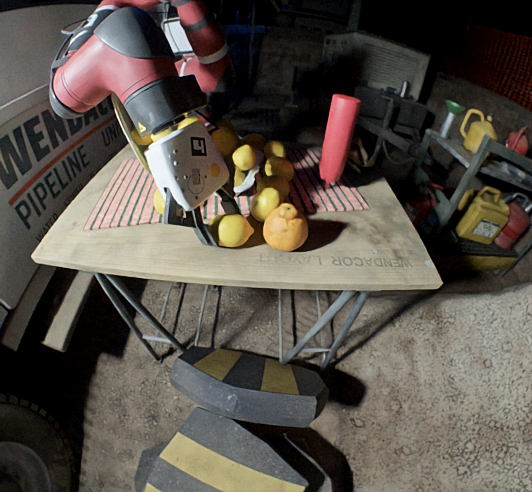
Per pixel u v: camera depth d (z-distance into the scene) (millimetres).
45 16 296
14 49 257
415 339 746
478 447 344
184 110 250
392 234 427
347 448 693
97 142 797
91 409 703
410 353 733
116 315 1053
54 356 822
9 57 255
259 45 6109
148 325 1044
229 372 603
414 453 499
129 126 392
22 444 294
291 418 492
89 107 247
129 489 499
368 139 3071
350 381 863
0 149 341
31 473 268
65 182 648
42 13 278
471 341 547
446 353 607
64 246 347
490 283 1338
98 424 665
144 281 1220
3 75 264
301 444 659
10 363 703
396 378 721
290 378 652
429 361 654
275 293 1218
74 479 434
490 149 682
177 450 481
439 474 384
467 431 406
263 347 1028
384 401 704
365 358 865
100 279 430
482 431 366
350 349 949
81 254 339
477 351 516
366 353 874
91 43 170
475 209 1106
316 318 1147
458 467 352
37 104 431
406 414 613
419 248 405
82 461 522
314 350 718
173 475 424
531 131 1327
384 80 2152
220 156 328
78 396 726
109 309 1069
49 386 710
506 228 1159
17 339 422
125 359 905
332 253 382
